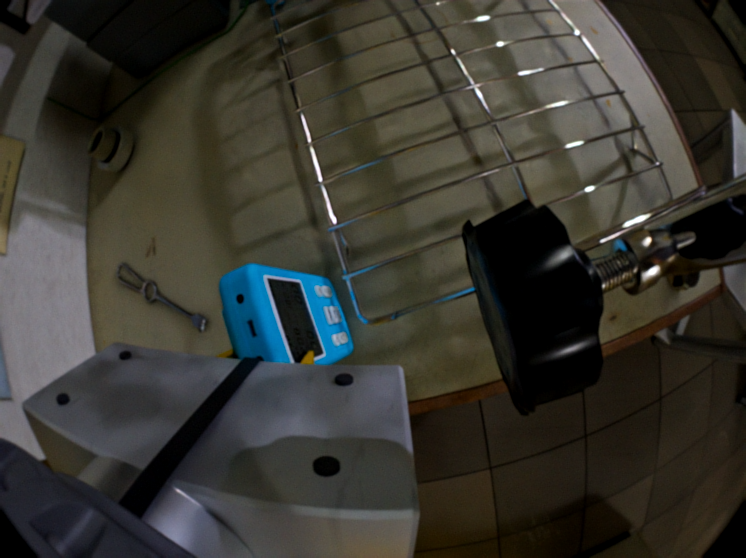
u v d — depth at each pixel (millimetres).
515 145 266
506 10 279
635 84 243
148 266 331
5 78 165
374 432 83
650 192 234
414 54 293
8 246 220
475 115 275
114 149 328
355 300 250
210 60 349
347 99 301
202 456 67
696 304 212
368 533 55
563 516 841
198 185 326
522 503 888
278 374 114
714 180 818
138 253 337
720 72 780
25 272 248
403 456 73
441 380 260
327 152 299
